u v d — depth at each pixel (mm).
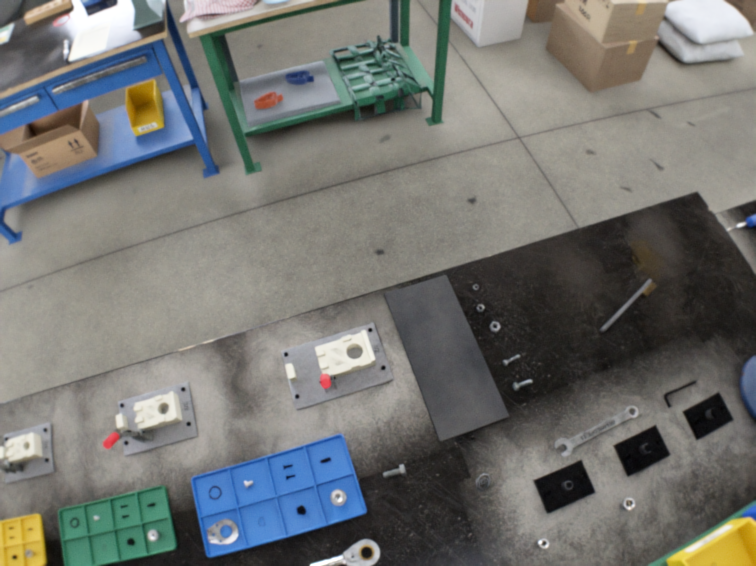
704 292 920
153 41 1596
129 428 826
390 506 759
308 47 2723
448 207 2100
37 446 794
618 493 744
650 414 807
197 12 1542
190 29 1542
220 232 2086
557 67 2565
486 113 2384
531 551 711
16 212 2224
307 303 1899
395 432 819
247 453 809
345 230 2061
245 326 1861
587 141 2273
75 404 858
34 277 2018
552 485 750
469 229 2039
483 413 823
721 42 2492
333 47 2711
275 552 727
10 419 842
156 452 812
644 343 874
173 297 1936
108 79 1652
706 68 2585
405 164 2231
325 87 2281
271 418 839
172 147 2158
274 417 839
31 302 1953
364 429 824
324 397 846
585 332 892
